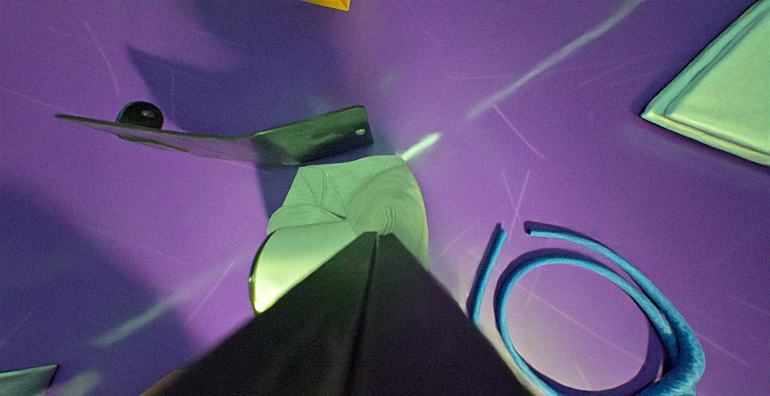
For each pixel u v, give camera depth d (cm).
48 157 21.3
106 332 20.1
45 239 20.8
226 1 22.3
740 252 19.9
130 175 21.2
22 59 22.0
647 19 21.5
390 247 6.2
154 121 18.2
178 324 20.1
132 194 21.0
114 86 21.8
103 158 21.3
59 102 21.7
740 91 19.2
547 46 21.5
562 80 21.2
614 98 21.0
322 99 21.5
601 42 21.4
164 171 21.2
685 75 20.1
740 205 20.1
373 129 21.2
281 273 12.9
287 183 20.9
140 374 19.8
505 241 20.1
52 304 20.4
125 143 21.4
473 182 20.6
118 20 22.2
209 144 15.1
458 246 20.1
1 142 21.5
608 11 21.6
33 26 22.2
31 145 21.4
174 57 22.0
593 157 20.6
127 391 19.8
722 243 19.9
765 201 20.1
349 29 22.0
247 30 22.1
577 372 19.2
